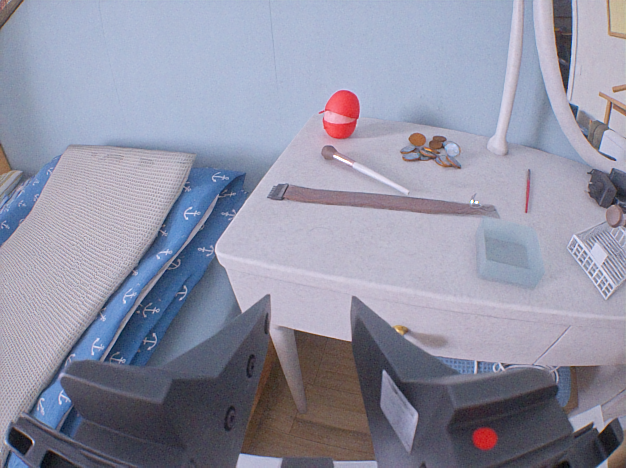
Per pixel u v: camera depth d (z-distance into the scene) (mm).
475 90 505
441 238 339
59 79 745
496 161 469
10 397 293
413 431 58
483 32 420
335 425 840
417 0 423
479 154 487
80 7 539
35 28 591
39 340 414
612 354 266
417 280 297
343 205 391
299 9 498
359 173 445
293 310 379
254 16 526
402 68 528
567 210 365
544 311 252
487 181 423
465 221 358
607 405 393
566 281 272
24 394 308
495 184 417
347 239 346
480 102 518
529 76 437
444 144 498
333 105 491
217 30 563
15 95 851
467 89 511
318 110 645
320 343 1065
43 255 611
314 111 649
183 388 52
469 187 412
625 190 365
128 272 516
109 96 756
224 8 523
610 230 325
